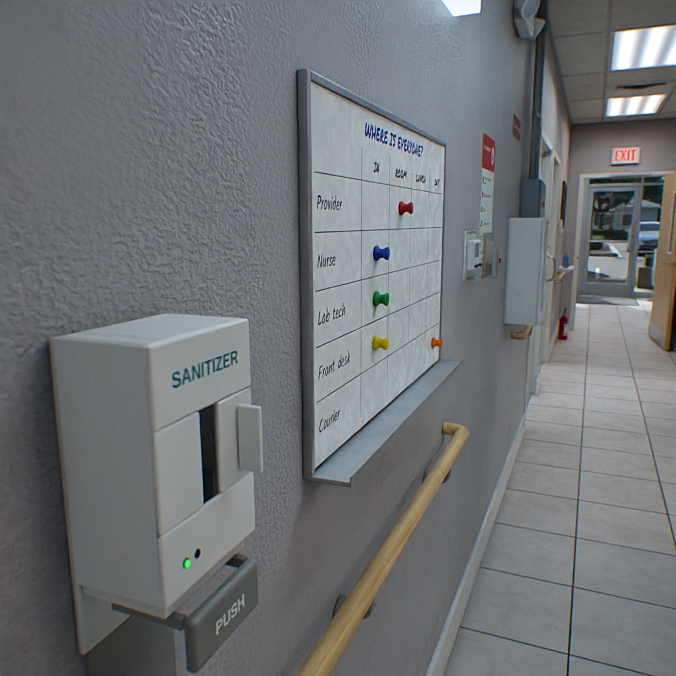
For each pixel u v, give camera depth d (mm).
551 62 4404
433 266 1496
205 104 613
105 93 489
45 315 450
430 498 1329
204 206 624
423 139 1331
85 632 500
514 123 2756
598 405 4921
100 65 482
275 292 778
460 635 2194
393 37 1134
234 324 508
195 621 467
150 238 551
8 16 406
